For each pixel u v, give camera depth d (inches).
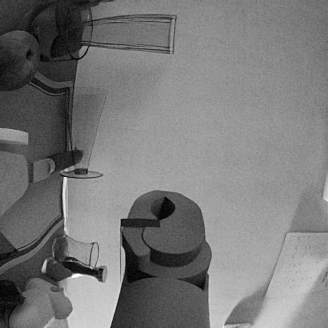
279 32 17.93
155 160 20.62
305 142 19.43
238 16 18.02
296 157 19.72
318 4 16.66
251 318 22.77
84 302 23.67
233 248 21.42
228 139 19.94
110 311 23.61
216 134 19.95
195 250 6.33
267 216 20.74
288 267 21.19
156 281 5.42
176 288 5.22
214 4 17.99
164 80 19.52
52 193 16.88
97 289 23.17
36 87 12.64
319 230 20.62
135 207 8.11
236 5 17.82
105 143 20.66
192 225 7.33
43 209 15.55
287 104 19.05
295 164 19.82
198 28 18.54
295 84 18.67
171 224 7.31
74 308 23.99
